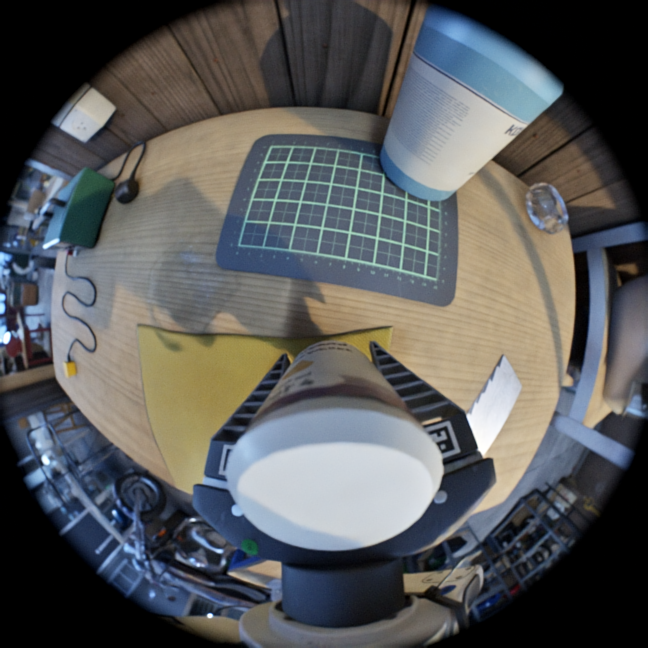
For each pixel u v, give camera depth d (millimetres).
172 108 129
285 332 186
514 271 175
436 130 79
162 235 184
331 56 84
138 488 930
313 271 179
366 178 172
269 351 186
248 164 174
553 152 73
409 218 174
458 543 931
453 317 181
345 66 99
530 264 173
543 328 177
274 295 185
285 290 184
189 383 192
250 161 173
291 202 176
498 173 166
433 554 1041
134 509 693
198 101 134
